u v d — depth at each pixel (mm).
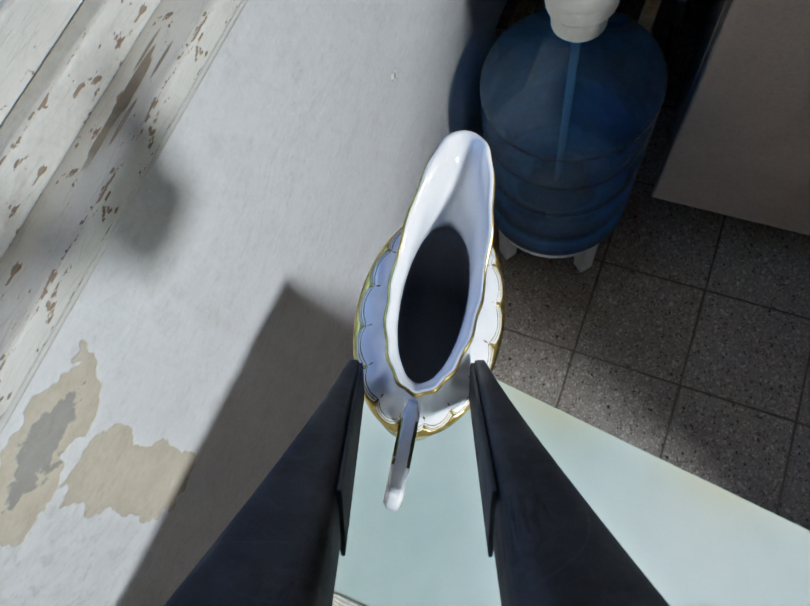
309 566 117
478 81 1154
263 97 530
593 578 113
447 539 470
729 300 1246
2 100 305
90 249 328
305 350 779
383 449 501
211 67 457
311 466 144
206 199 499
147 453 529
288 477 140
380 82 746
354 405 170
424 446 496
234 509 725
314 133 632
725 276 1264
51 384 406
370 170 799
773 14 780
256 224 581
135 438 507
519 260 1347
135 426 502
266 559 118
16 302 307
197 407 582
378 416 199
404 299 282
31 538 431
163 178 446
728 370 1200
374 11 675
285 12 523
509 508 131
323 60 605
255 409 697
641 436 1184
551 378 1249
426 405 192
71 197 324
